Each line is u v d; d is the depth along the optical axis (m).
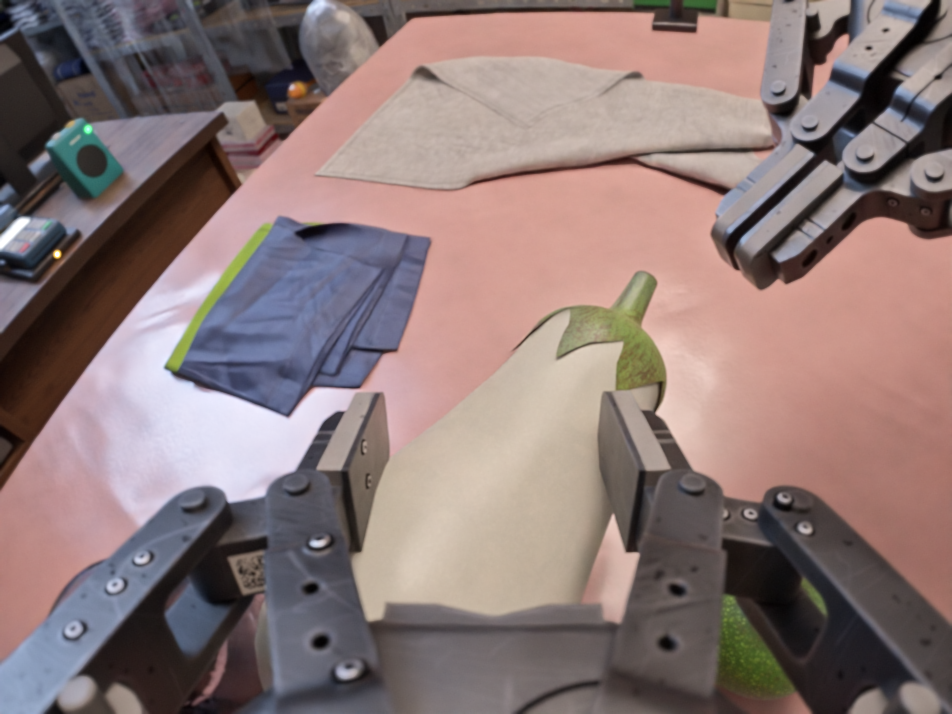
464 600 0.102
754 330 0.314
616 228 0.390
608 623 0.066
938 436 0.249
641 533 0.100
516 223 0.411
